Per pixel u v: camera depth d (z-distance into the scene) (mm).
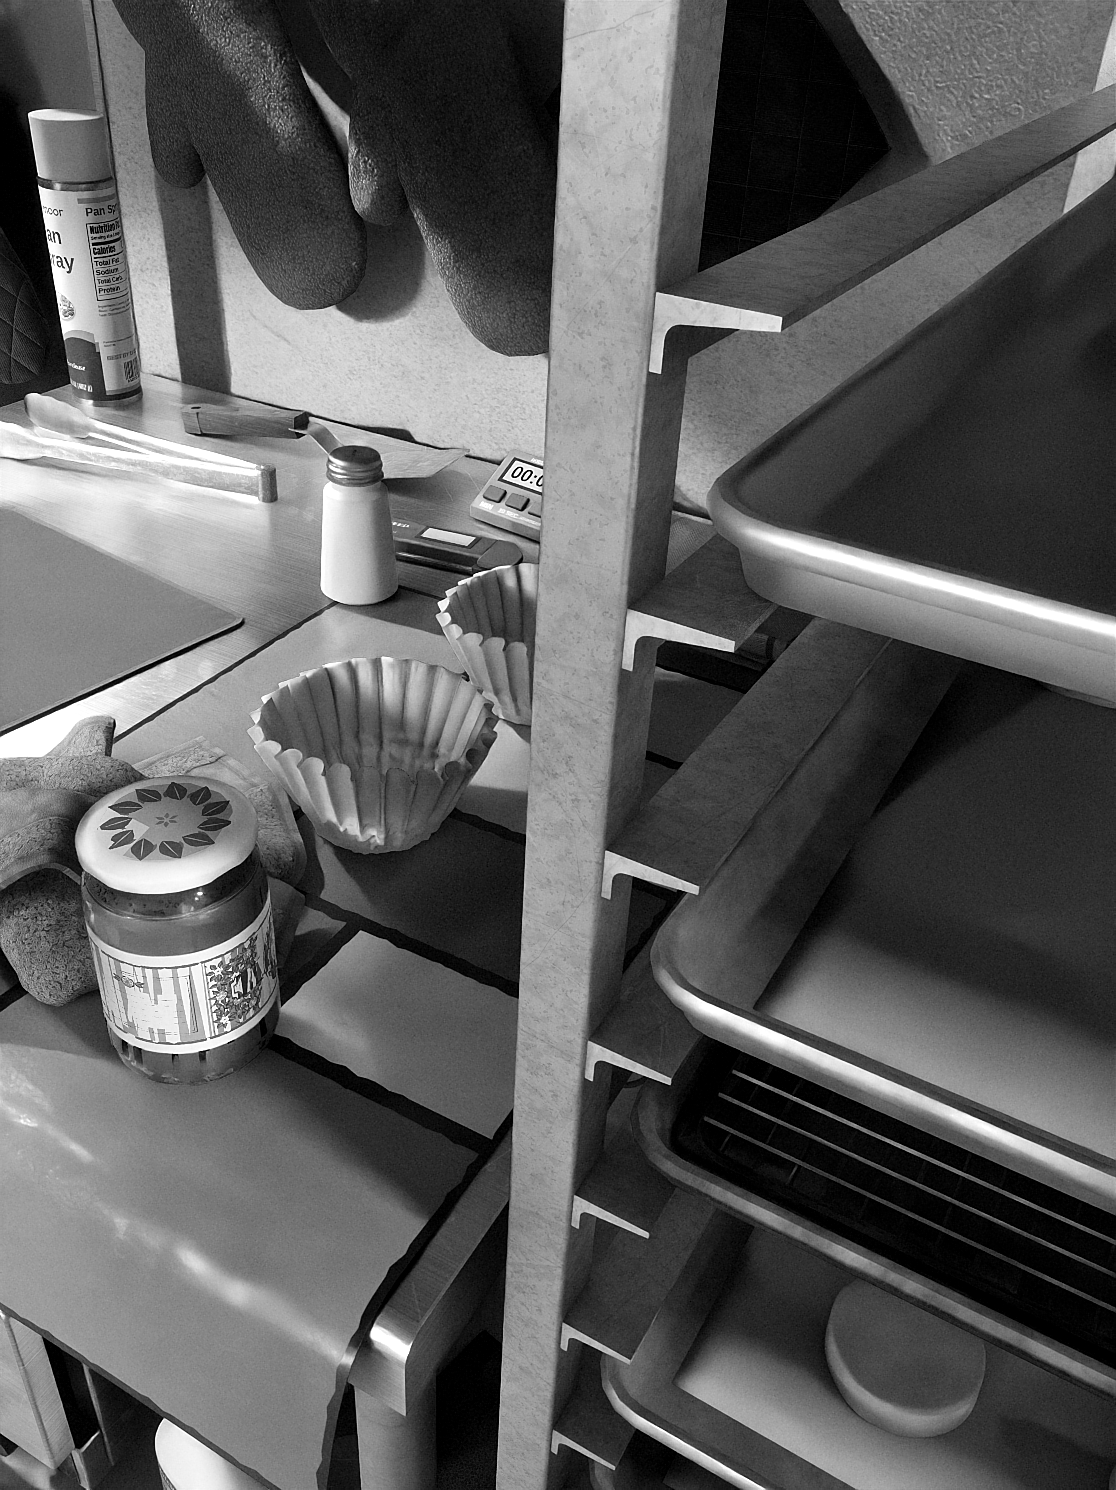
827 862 477
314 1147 537
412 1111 557
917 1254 413
